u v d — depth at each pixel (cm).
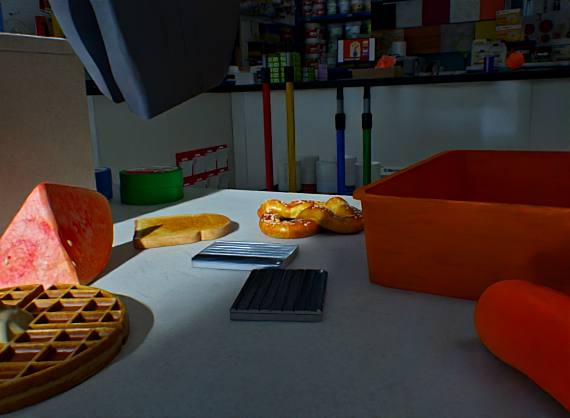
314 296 41.5
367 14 840.9
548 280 38.5
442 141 338.7
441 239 41.7
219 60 31.2
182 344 36.2
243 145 405.5
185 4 27.3
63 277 47.2
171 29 27.3
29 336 35.2
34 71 60.7
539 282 38.8
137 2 25.3
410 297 42.9
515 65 309.3
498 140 323.7
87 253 50.4
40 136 61.9
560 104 305.2
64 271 47.3
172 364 33.5
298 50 904.3
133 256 57.1
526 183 70.1
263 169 401.6
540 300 28.4
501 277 40.1
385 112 351.6
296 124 382.2
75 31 28.6
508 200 71.5
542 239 37.9
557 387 25.8
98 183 87.8
